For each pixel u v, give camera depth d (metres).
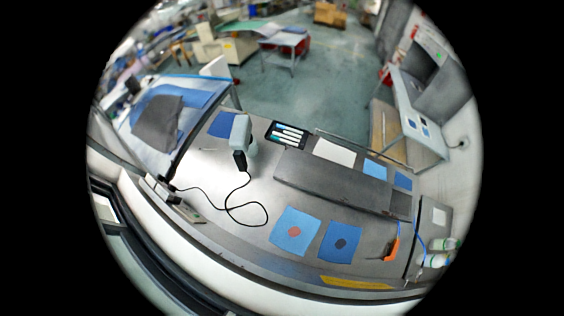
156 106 0.852
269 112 1.780
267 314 0.225
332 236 0.494
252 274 0.317
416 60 0.862
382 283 0.314
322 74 2.155
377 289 0.260
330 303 0.239
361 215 0.524
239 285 0.266
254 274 0.322
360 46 2.923
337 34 3.251
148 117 0.798
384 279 0.364
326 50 2.613
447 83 0.455
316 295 0.282
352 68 2.304
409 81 0.970
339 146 0.663
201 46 1.909
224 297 0.244
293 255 0.467
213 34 1.625
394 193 0.512
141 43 5.153
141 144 0.700
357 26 4.159
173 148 0.665
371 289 0.264
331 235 0.496
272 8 4.675
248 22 1.819
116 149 0.517
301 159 0.551
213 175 0.607
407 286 0.247
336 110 1.796
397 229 0.478
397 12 1.485
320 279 0.323
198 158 0.644
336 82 2.067
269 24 1.779
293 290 0.290
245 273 0.306
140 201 0.349
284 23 3.664
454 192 0.508
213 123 0.732
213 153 0.654
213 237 0.358
